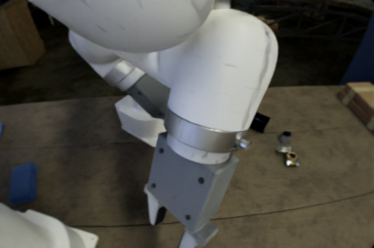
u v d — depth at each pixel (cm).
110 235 35.2
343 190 40.0
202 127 14.4
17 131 54.6
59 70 237.2
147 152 48.8
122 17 7.3
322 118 56.5
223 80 12.7
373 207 36.3
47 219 29.9
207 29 12.6
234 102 13.5
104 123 56.4
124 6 6.9
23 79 226.6
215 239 34.6
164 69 17.0
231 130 14.6
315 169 44.2
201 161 16.2
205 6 8.4
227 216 37.6
